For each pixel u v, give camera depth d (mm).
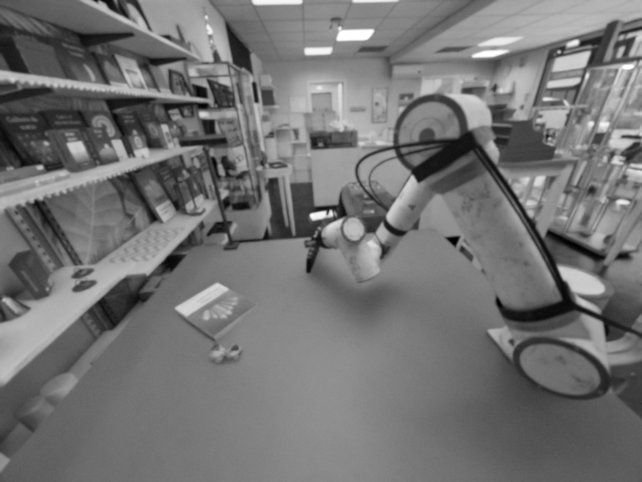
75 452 463
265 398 537
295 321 732
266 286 887
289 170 2741
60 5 854
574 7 3135
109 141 1011
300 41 4620
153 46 1380
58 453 463
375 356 617
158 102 1639
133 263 970
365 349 636
